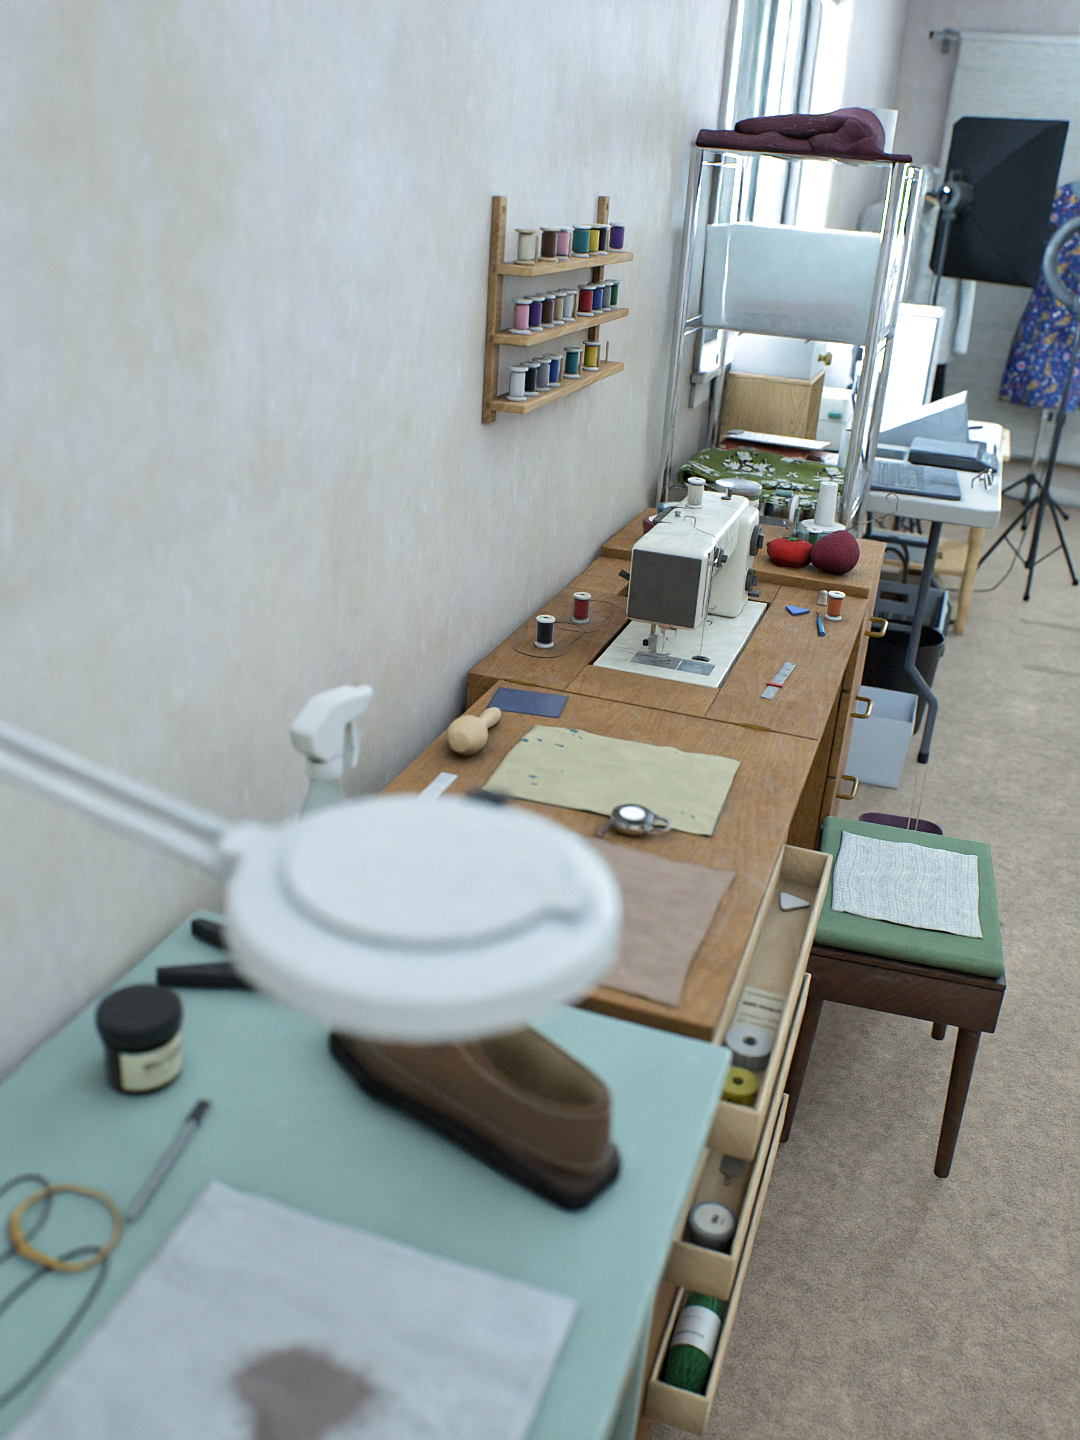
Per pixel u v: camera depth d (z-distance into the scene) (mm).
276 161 1087
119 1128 902
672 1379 1335
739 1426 1553
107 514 961
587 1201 858
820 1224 1871
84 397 910
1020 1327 1716
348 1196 858
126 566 996
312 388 1224
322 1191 861
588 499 2225
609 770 1492
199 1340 739
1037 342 5654
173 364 1004
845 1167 1984
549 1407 720
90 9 836
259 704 1243
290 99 1088
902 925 1877
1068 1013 2398
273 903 534
